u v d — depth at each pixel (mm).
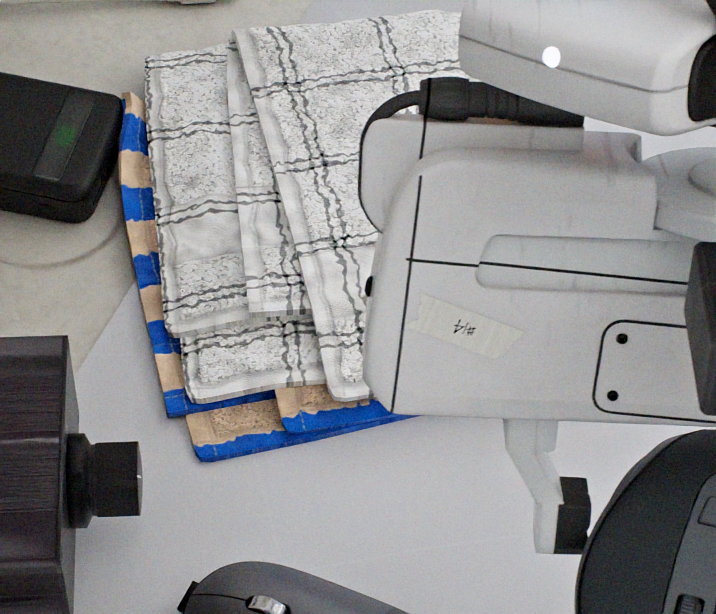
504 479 882
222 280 917
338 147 954
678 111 482
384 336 569
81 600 840
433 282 563
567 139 562
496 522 868
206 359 900
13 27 1040
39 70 1022
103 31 1040
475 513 871
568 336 568
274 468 882
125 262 950
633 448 893
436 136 562
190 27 1043
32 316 929
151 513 866
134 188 962
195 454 885
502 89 557
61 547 789
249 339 902
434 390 575
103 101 979
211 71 995
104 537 859
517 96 557
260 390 889
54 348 841
